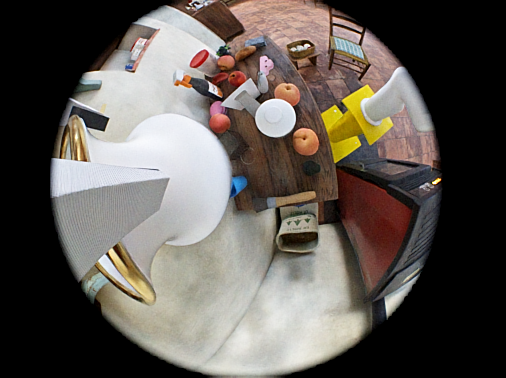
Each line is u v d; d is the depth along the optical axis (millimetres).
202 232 93
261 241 685
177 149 66
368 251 229
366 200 311
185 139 72
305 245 730
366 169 362
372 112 169
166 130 66
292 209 925
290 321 236
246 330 228
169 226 53
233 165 446
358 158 707
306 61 621
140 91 157
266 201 377
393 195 132
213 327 175
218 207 92
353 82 462
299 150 269
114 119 110
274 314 315
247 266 494
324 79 630
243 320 304
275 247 915
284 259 769
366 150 638
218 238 380
